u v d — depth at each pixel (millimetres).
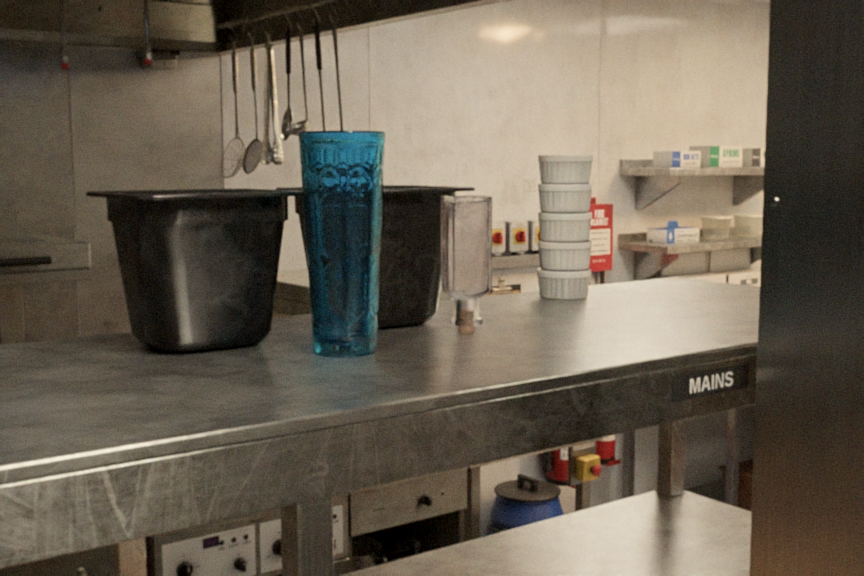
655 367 952
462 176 4304
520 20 4399
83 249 2896
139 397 806
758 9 5284
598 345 1022
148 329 982
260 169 3772
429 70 4156
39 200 3332
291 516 769
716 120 5183
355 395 809
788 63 935
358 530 3143
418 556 1365
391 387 837
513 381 858
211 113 3639
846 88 891
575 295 1354
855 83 884
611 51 4722
